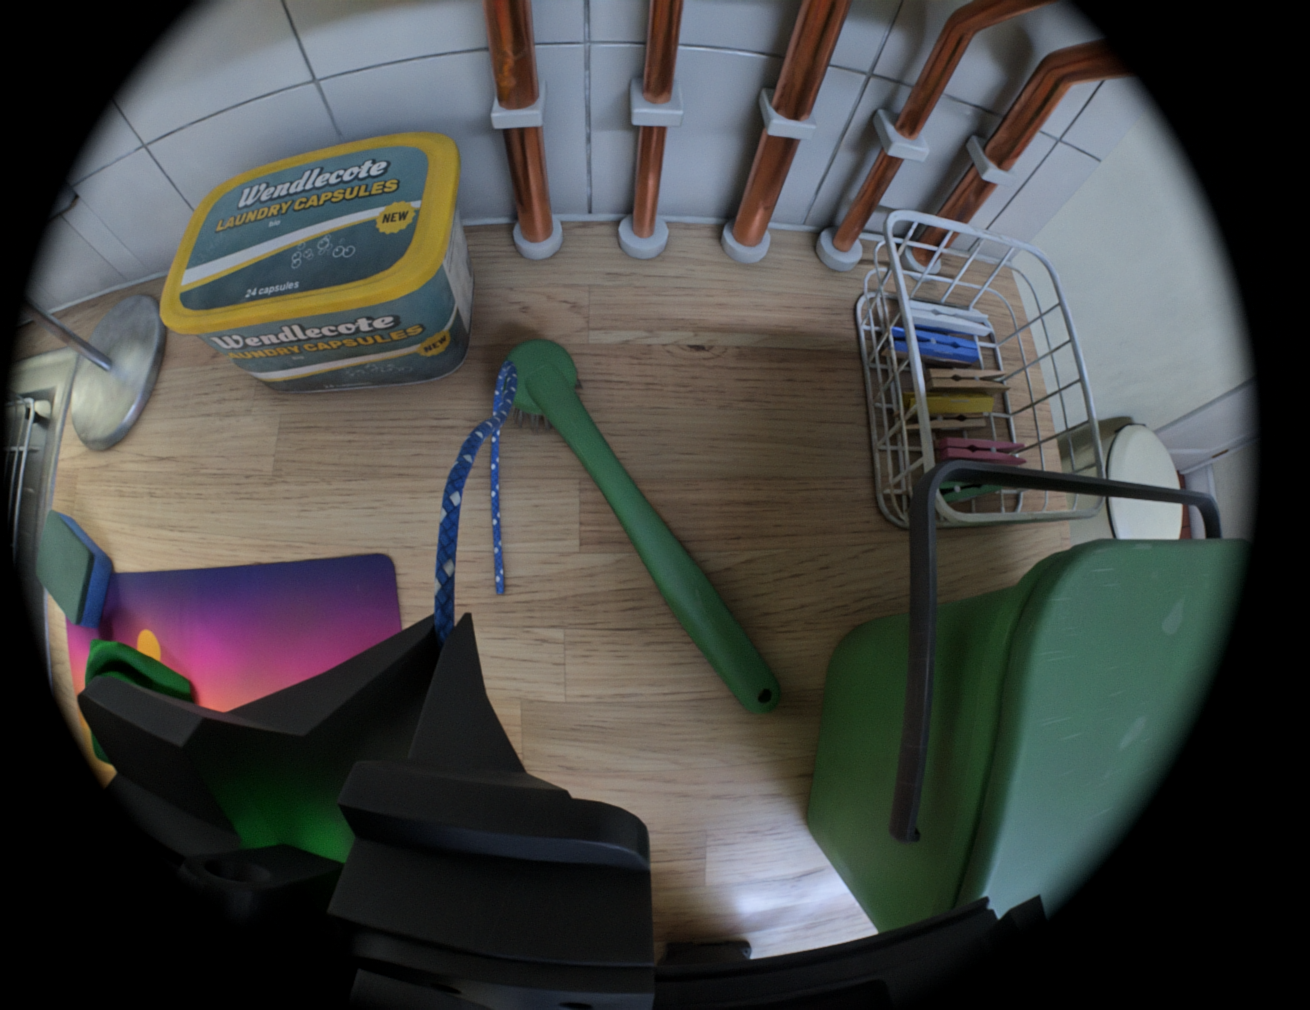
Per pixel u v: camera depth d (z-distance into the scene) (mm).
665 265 371
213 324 222
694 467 334
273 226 238
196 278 229
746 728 293
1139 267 362
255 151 266
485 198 353
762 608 313
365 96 248
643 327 357
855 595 317
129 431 321
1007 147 239
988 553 326
